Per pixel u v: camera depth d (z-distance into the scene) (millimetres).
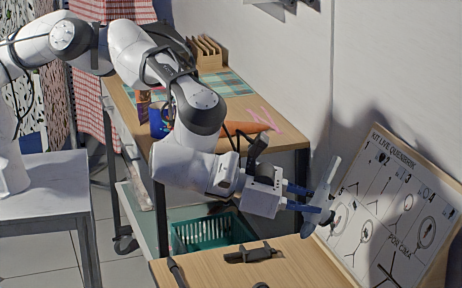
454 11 1504
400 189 1697
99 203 3886
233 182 1556
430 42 1610
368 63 1907
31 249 3471
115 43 1724
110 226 3660
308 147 2365
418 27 1648
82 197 2019
